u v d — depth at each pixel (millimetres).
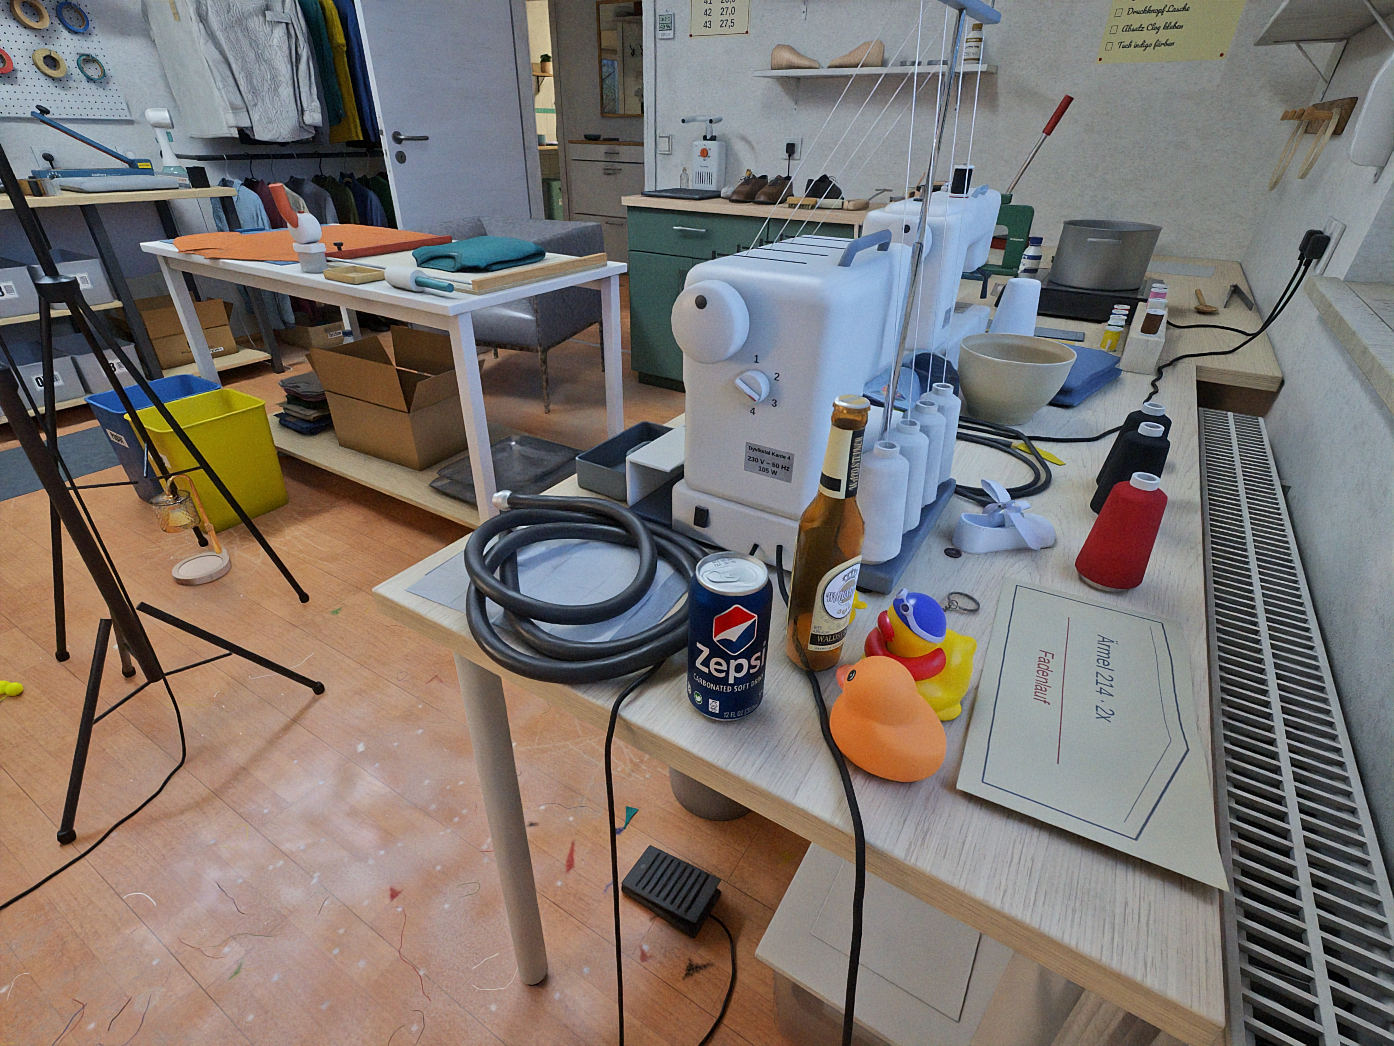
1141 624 622
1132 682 558
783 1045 985
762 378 592
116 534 2152
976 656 585
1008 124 2526
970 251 1238
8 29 2862
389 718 1508
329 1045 980
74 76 3061
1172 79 2248
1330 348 1076
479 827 1279
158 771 1381
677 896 1125
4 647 1695
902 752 452
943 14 2491
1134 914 396
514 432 2519
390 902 1156
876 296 604
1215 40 2160
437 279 1730
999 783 463
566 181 6107
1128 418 804
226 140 3621
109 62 3143
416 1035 991
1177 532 771
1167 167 2345
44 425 1120
